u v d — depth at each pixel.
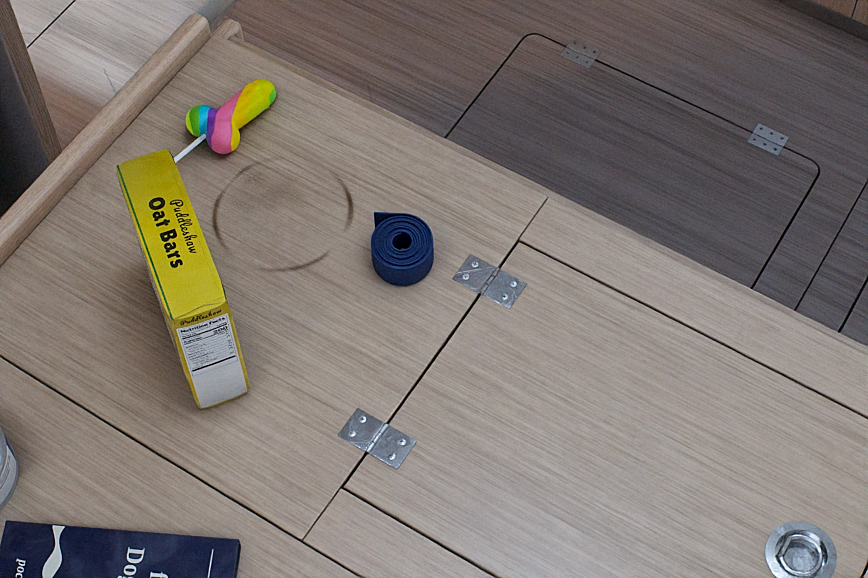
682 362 1.152
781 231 2.084
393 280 1.188
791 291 2.030
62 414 1.136
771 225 2.090
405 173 1.254
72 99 2.237
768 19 2.300
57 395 1.145
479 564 1.066
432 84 2.239
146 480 1.105
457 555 1.074
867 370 1.144
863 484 1.092
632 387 1.141
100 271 1.207
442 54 2.270
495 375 1.148
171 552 1.061
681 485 1.095
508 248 1.212
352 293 1.191
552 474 1.102
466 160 1.261
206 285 1.038
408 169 1.257
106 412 1.137
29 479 1.107
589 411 1.130
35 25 2.320
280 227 1.227
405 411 1.133
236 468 1.109
